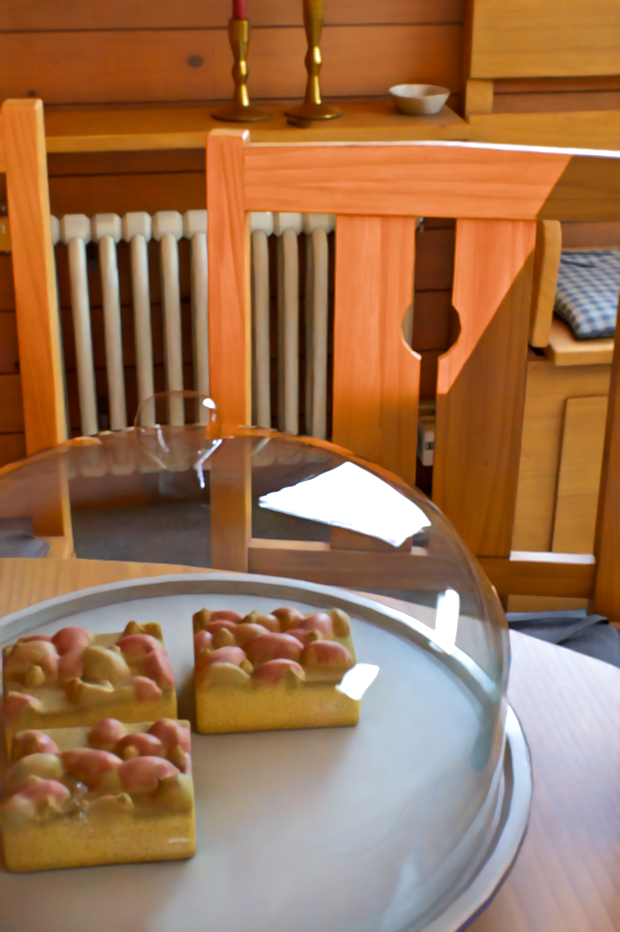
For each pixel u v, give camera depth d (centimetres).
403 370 120.2
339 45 207.7
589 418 191.8
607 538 123.2
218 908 51.3
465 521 125.2
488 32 204.6
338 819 55.7
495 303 117.1
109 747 55.7
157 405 230.0
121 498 235.6
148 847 53.1
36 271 130.1
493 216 113.8
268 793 57.2
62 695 59.0
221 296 118.3
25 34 199.8
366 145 112.7
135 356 219.1
